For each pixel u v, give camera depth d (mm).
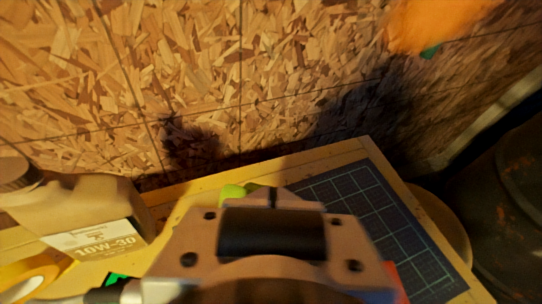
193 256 112
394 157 1308
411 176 1414
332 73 679
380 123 983
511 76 1080
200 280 103
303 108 744
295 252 116
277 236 118
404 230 558
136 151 637
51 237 352
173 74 516
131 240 424
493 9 729
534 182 827
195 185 561
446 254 543
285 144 853
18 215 319
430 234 563
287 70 614
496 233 941
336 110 813
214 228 136
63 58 431
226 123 674
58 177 327
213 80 560
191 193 549
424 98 960
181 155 707
